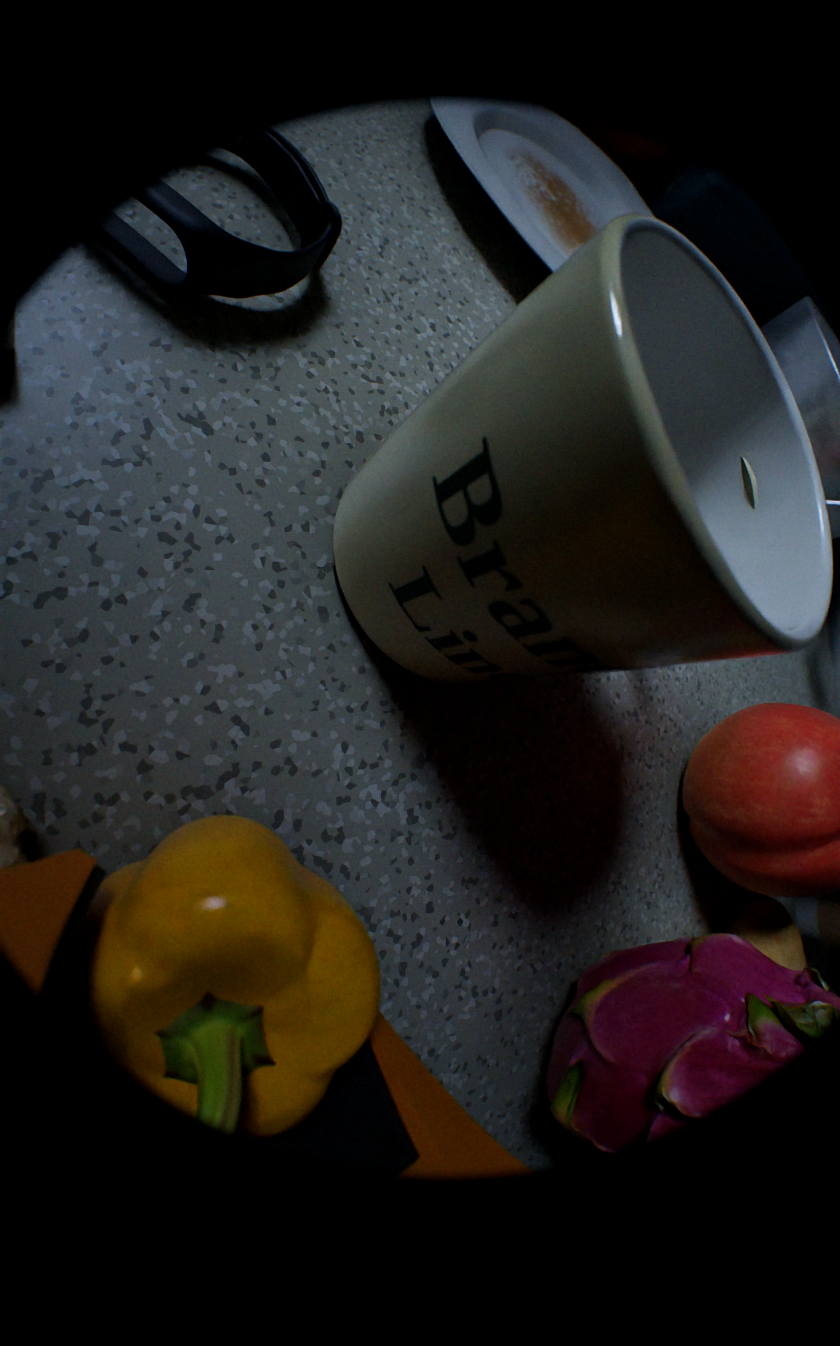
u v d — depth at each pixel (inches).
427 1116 2.01
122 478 4.02
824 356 9.29
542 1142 5.51
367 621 4.86
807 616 3.25
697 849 8.56
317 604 4.96
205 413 4.54
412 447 3.67
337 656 5.00
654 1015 4.09
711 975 4.12
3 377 3.45
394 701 5.31
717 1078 3.28
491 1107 5.17
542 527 2.75
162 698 3.99
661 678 8.59
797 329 9.89
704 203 11.56
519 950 5.80
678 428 4.65
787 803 6.29
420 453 3.54
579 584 2.83
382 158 6.60
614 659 3.44
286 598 4.77
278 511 4.86
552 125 9.28
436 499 3.37
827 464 10.13
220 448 4.59
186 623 4.19
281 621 4.71
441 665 4.74
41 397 3.66
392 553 4.01
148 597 4.03
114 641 3.83
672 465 2.12
